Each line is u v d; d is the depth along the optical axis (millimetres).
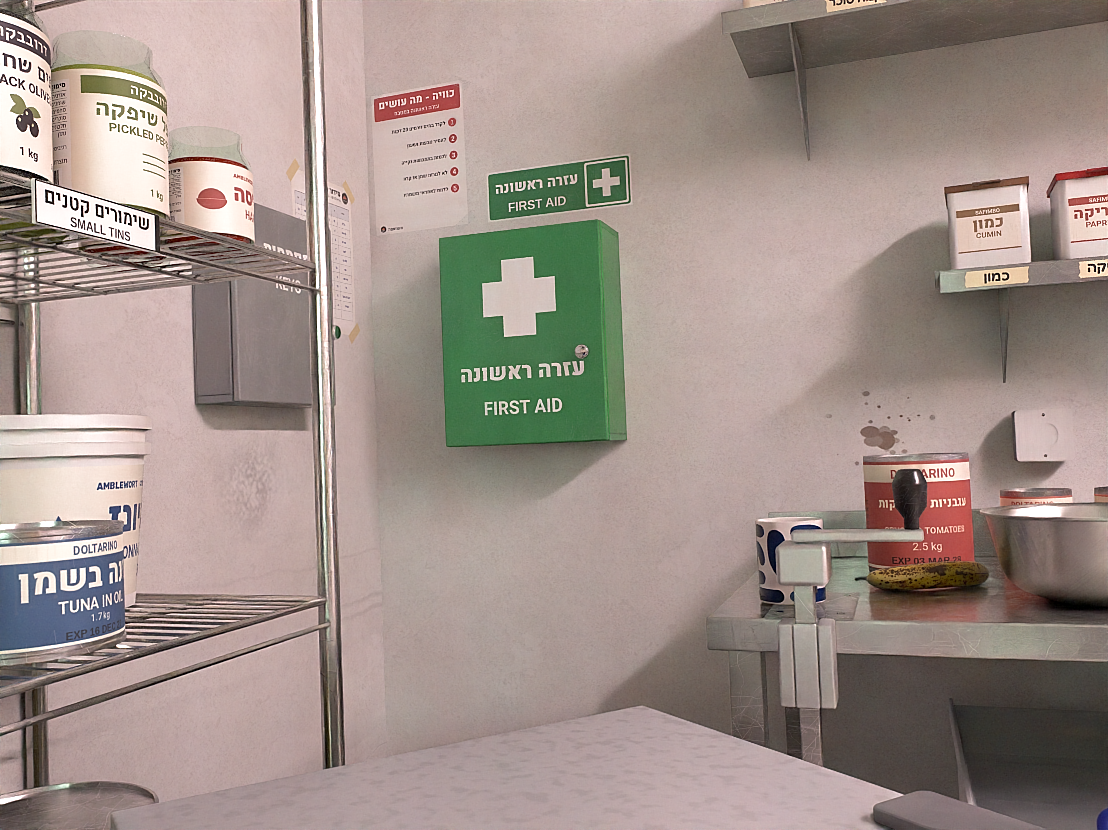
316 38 1107
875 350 1758
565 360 1809
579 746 847
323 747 1078
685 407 1869
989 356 1696
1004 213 1547
